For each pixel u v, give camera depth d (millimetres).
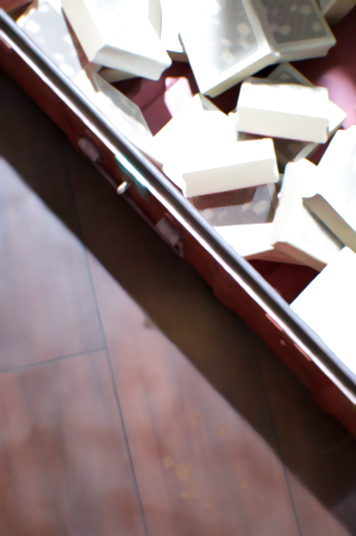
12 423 740
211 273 680
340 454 731
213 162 677
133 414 740
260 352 749
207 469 730
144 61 699
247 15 711
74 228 774
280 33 745
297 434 735
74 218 776
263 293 593
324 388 644
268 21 745
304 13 765
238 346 750
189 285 762
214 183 677
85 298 761
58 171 785
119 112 707
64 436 737
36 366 749
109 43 662
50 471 731
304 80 760
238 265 597
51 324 756
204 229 603
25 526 722
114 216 775
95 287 763
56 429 738
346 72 789
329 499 723
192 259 712
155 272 765
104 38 660
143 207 718
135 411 740
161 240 770
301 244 677
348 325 665
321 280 671
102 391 744
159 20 761
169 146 753
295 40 748
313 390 711
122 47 673
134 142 696
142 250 769
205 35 736
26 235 773
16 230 774
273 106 686
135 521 722
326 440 733
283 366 746
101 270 766
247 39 712
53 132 792
